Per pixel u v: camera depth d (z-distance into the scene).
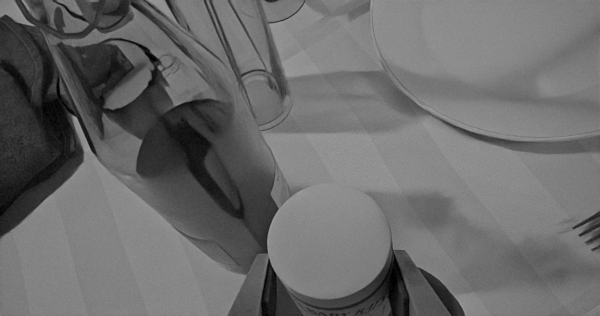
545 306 0.363
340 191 0.173
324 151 0.451
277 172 0.345
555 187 0.399
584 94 0.418
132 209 0.462
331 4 0.524
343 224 0.167
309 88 0.484
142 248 0.443
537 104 0.422
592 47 0.438
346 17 0.513
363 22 0.506
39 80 0.514
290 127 0.469
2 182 0.459
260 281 0.166
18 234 0.474
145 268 0.435
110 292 0.431
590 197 0.390
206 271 0.423
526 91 0.431
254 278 0.168
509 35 0.459
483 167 0.417
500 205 0.401
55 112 0.525
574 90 0.423
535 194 0.399
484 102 0.429
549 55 0.442
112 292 0.431
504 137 0.401
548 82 0.431
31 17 0.189
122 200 0.469
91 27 0.190
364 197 0.171
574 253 0.375
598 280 0.364
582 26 0.449
